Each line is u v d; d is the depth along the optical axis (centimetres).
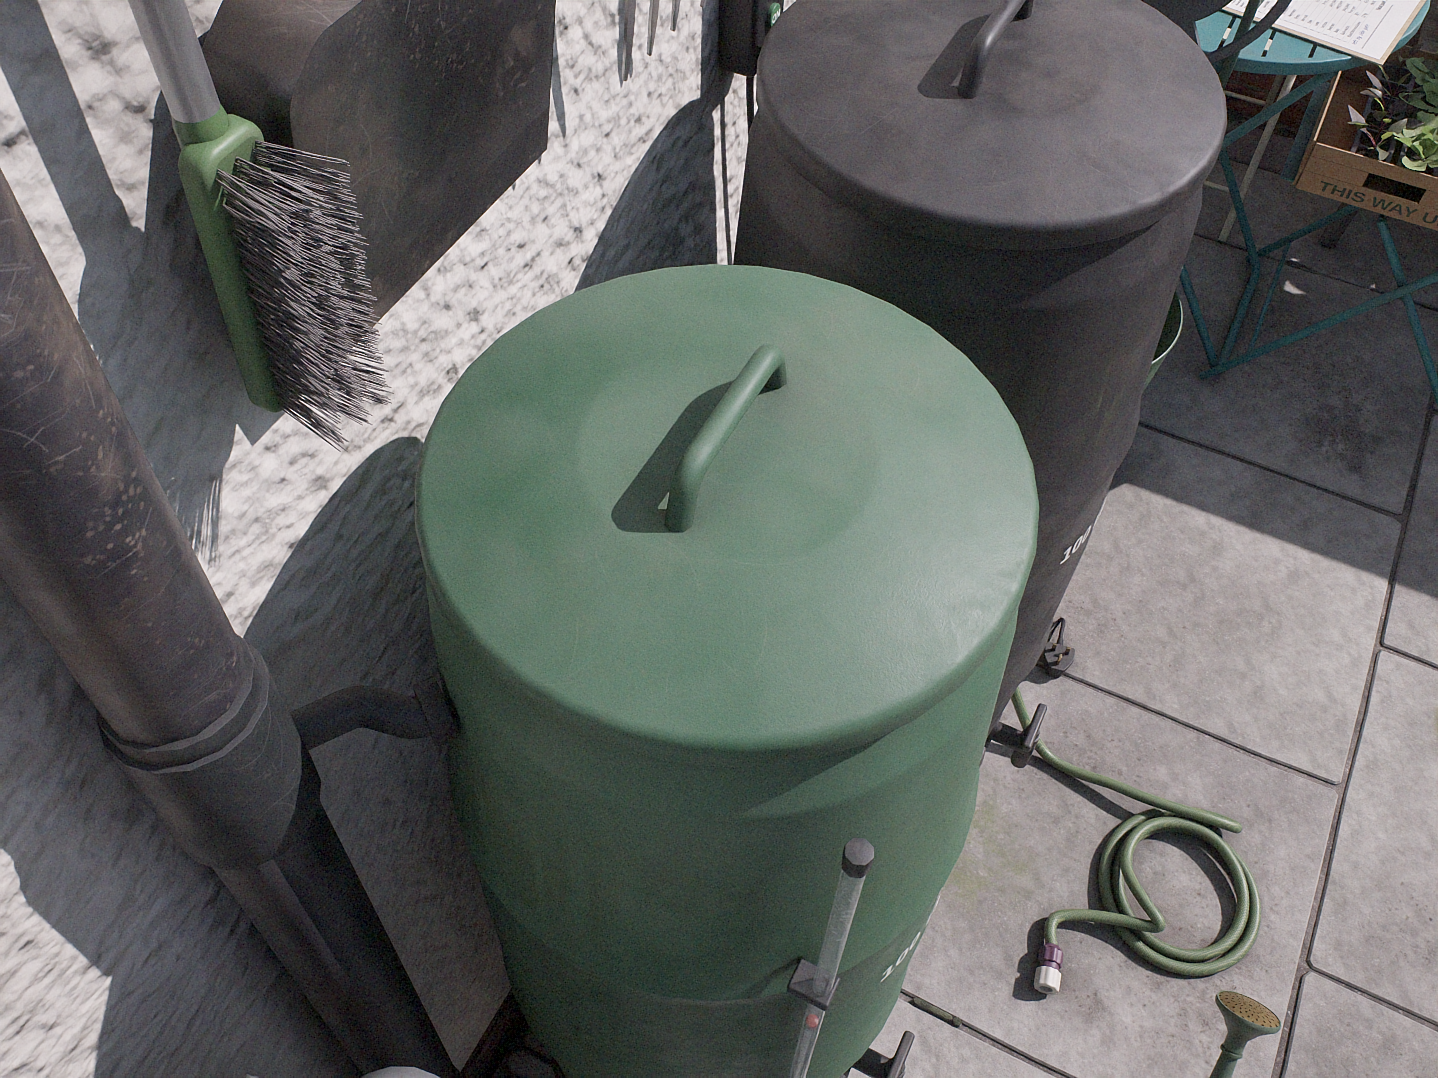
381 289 69.8
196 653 58.9
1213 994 178.5
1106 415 104.7
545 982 96.8
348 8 55.1
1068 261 89.6
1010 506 70.5
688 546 66.5
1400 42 197.7
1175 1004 177.6
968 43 95.1
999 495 70.7
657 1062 99.0
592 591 65.5
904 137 89.4
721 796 66.2
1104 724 204.1
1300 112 297.8
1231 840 192.5
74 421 46.8
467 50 65.9
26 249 42.8
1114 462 112.9
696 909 75.6
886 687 63.4
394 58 60.0
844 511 68.1
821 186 90.2
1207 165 90.3
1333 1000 178.3
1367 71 217.7
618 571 65.9
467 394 74.8
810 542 66.8
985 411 74.7
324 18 54.5
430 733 76.3
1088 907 185.8
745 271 81.9
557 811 71.7
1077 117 90.2
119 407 50.7
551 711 63.7
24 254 42.5
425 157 67.3
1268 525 229.3
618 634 64.3
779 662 63.6
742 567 65.8
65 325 45.5
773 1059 99.0
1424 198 206.4
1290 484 235.2
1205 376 249.0
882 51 94.5
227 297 58.5
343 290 58.3
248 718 64.3
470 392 74.9
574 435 71.1
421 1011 109.3
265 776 67.2
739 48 107.4
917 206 86.5
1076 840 192.1
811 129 91.0
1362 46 194.9
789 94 93.4
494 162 75.1
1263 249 267.7
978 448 72.6
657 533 67.0
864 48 95.1
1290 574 222.8
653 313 78.2
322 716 74.3
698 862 71.0
